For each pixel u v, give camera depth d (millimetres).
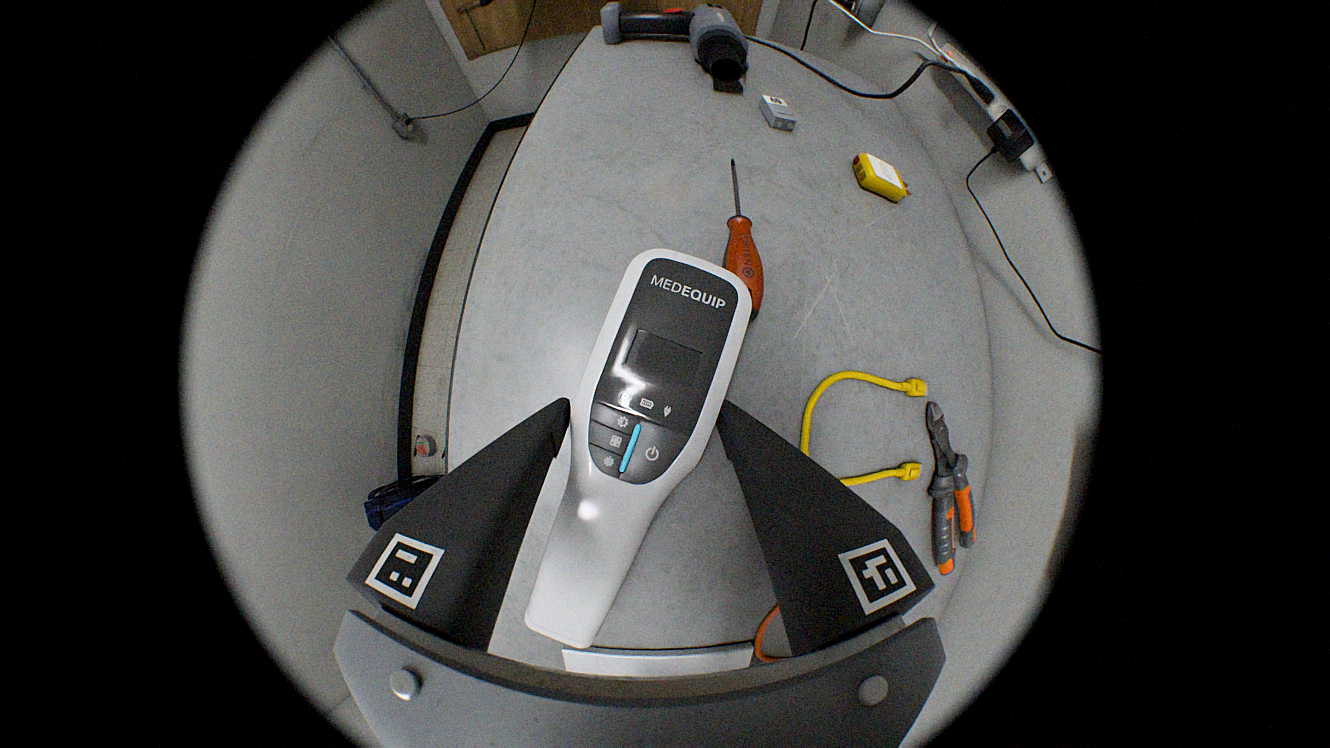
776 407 178
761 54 223
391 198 749
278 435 387
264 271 278
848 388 177
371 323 823
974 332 176
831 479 78
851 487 171
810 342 181
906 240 187
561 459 179
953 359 175
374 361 864
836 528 59
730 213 192
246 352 257
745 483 96
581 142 204
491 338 188
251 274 229
